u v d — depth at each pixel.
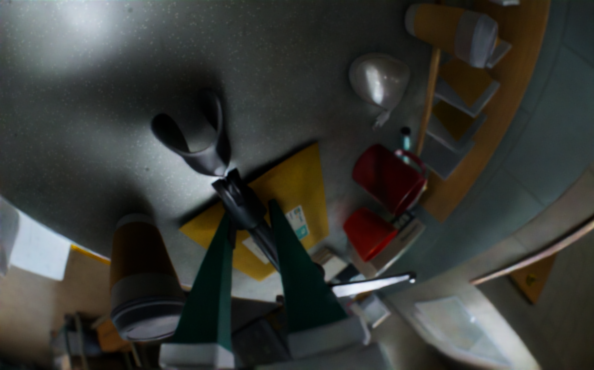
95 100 0.090
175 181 0.170
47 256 0.191
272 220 0.137
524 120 0.297
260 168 0.222
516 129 0.332
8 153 0.050
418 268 1.431
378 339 3.194
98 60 0.076
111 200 0.138
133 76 0.099
